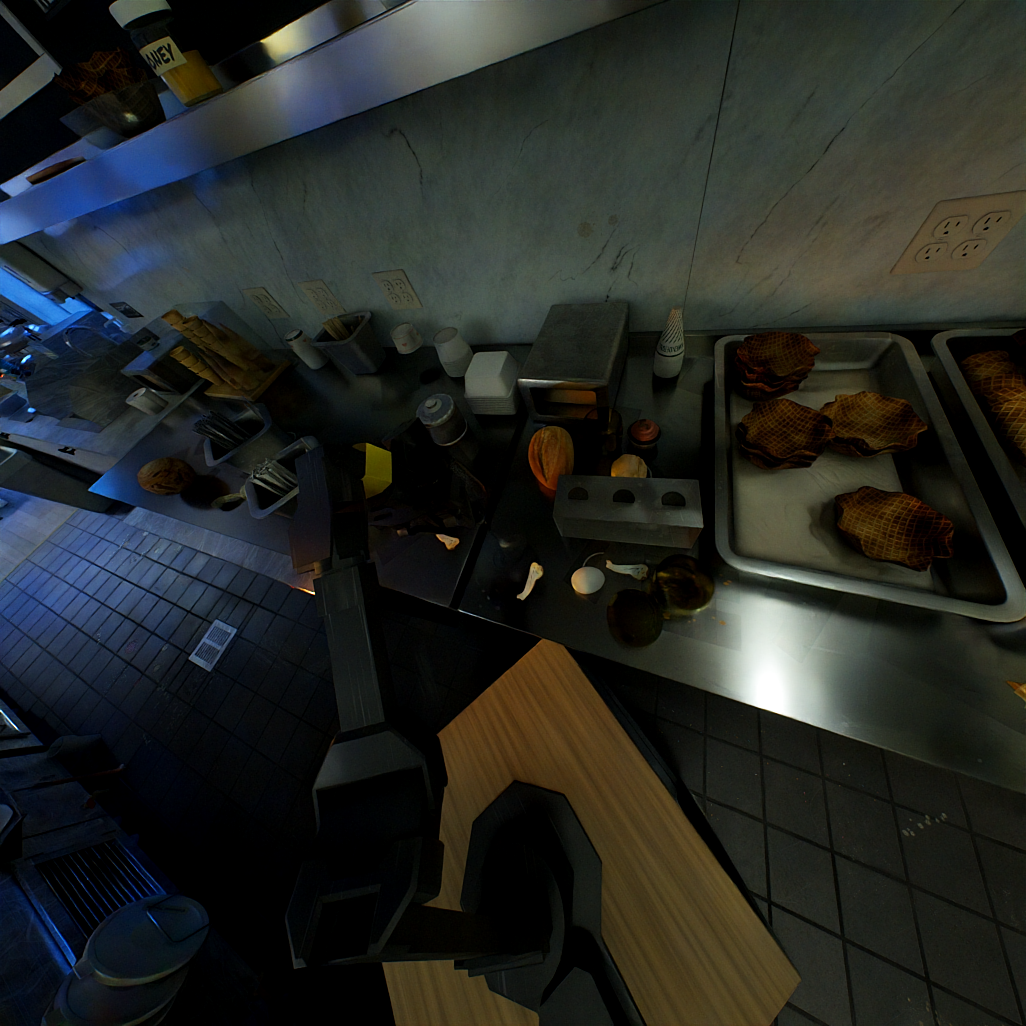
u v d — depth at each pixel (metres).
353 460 0.316
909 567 0.421
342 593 0.280
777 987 0.378
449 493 0.362
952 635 0.413
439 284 0.886
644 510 0.499
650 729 1.108
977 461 0.497
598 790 0.503
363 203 0.757
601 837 0.476
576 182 0.610
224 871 1.176
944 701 0.384
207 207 0.888
